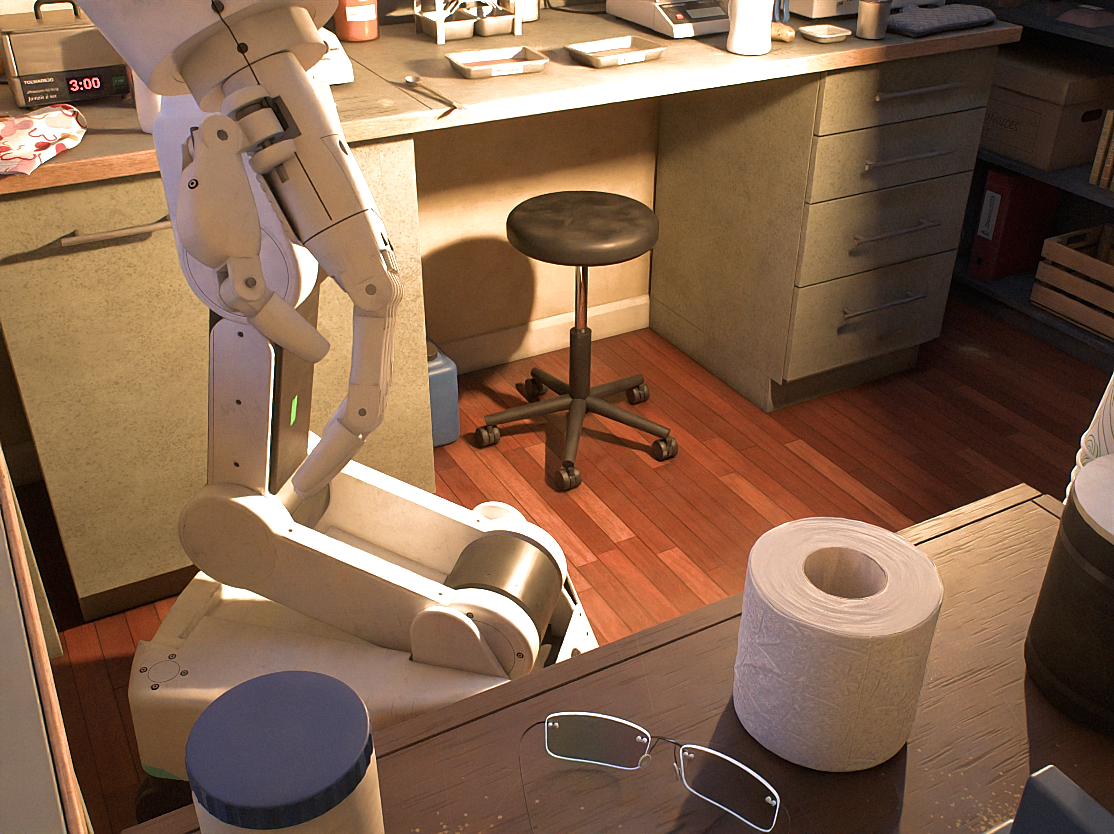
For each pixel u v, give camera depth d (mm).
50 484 1873
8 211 1644
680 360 3000
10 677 728
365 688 1435
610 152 2850
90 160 1627
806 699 565
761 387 2756
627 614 2125
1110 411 820
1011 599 709
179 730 1442
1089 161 3033
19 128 1655
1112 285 2873
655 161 2932
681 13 2303
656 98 2843
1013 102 3007
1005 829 523
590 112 2767
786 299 2582
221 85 410
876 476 2530
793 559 587
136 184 1716
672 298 3018
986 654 666
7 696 714
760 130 2513
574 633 1662
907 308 2751
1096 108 2945
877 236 2527
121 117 1805
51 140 1658
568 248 2255
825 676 553
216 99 424
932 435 2682
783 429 2701
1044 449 2632
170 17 392
